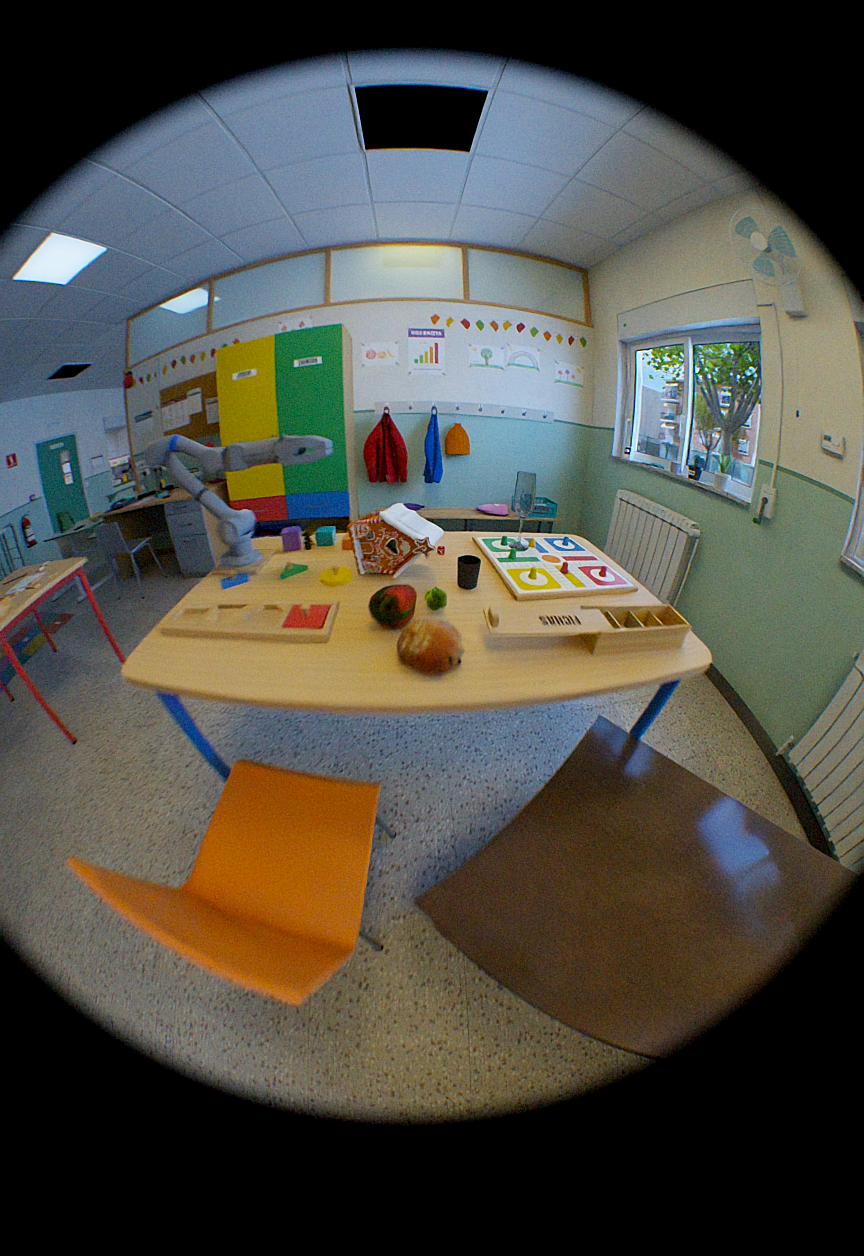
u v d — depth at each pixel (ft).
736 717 2.912
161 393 6.571
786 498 2.053
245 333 6.094
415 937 1.512
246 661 1.526
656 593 5.184
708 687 3.640
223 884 1.044
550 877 1.096
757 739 2.346
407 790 2.968
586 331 6.060
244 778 1.738
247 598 2.112
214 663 1.492
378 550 2.303
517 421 7.644
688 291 2.338
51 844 1.024
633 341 4.913
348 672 1.487
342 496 7.206
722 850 0.774
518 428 7.743
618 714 3.610
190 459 7.841
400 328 6.376
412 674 1.477
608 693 1.342
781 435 1.846
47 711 2.163
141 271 2.994
